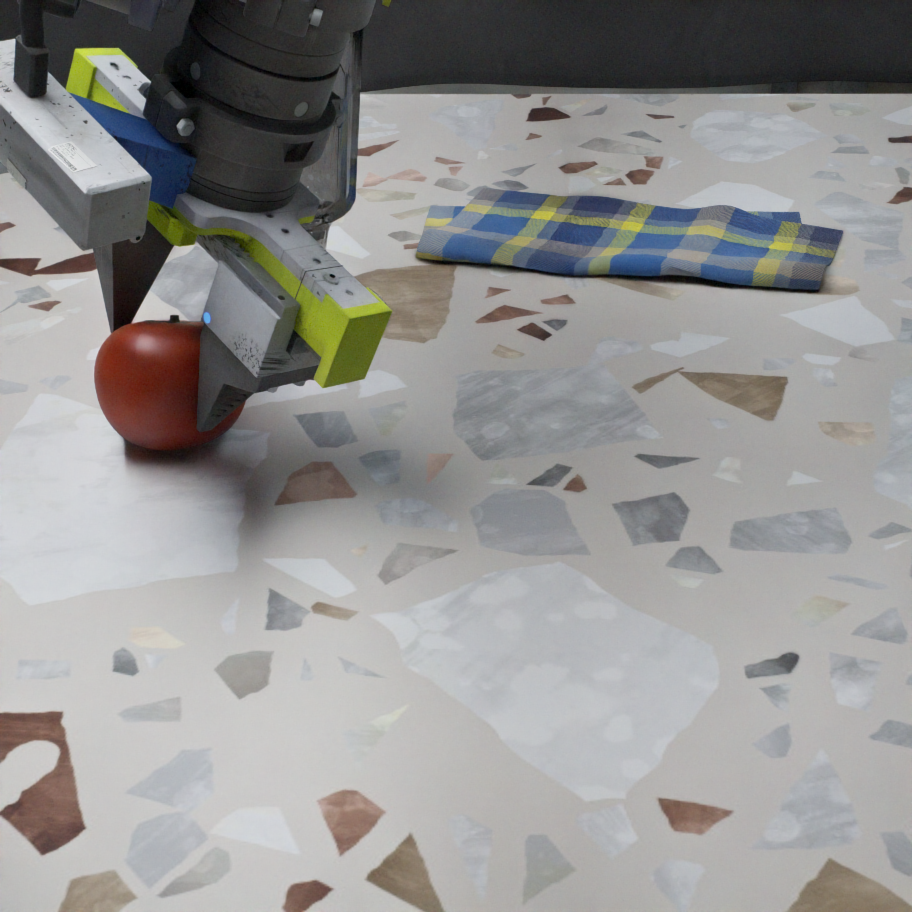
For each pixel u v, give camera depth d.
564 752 0.494
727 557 0.580
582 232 0.827
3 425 0.676
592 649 0.537
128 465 0.646
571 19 1.006
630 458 0.640
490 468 0.637
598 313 0.752
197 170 0.557
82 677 0.531
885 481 0.621
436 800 0.478
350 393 0.692
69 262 0.817
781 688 0.517
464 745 0.498
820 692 0.515
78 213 0.492
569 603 0.559
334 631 0.549
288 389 0.697
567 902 0.442
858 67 1.020
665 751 0.493
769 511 0.605
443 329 0.742
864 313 0.745
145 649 0.543
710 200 0.865
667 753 0.492
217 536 0.601
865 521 0.598
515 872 0.452
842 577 0.568
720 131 0.954
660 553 0.584
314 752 0.497
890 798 0.473
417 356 0.720
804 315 0.744
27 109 0.507
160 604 0.565
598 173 0.902
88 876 0.455
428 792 0.481
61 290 0.789
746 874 0.449
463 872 0.453
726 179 0.890
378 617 0.555
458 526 0.602
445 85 2.425
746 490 0.618
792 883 0.446
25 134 0.502
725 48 1.010
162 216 0.566
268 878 0.453
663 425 0.662
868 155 0.915
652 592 0.563
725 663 0.529
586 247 0.810
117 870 0.457
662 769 0.486
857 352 0.712
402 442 0.656
